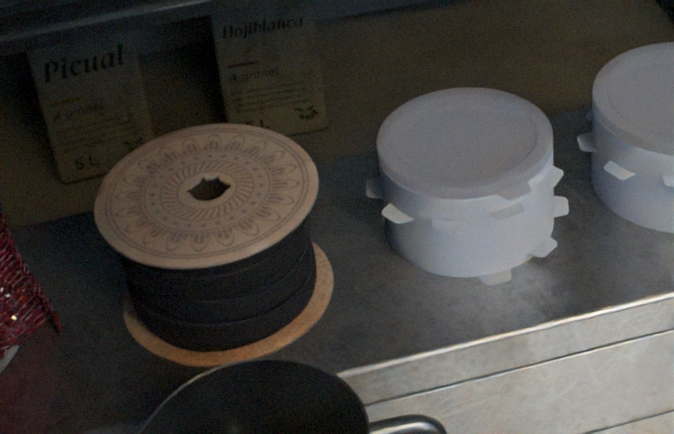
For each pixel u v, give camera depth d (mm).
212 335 726
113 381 718
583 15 2583
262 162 751
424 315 768
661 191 814
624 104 839
